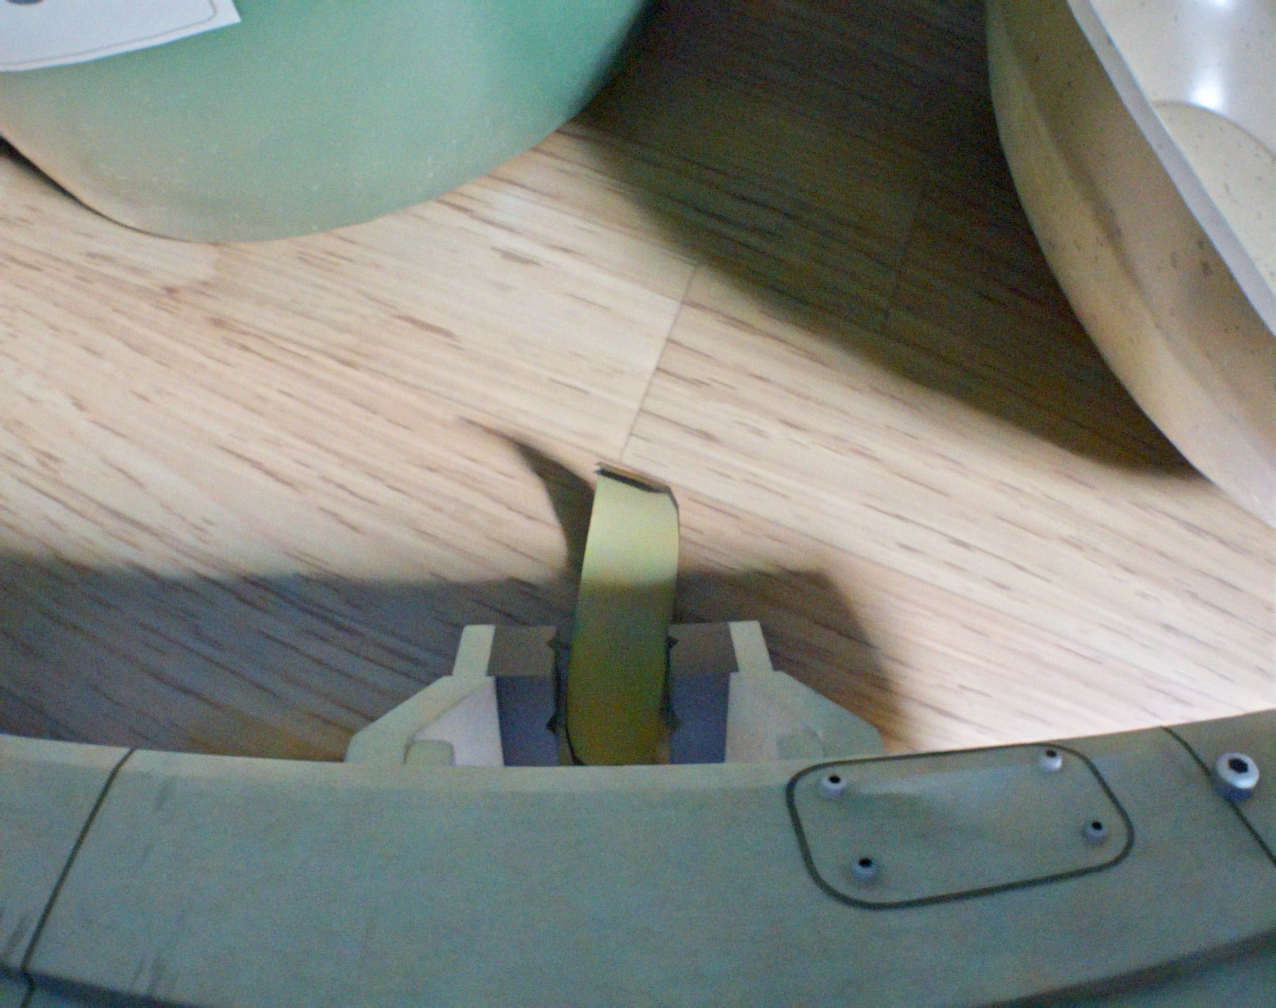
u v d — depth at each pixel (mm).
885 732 161
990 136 184
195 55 92
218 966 69
